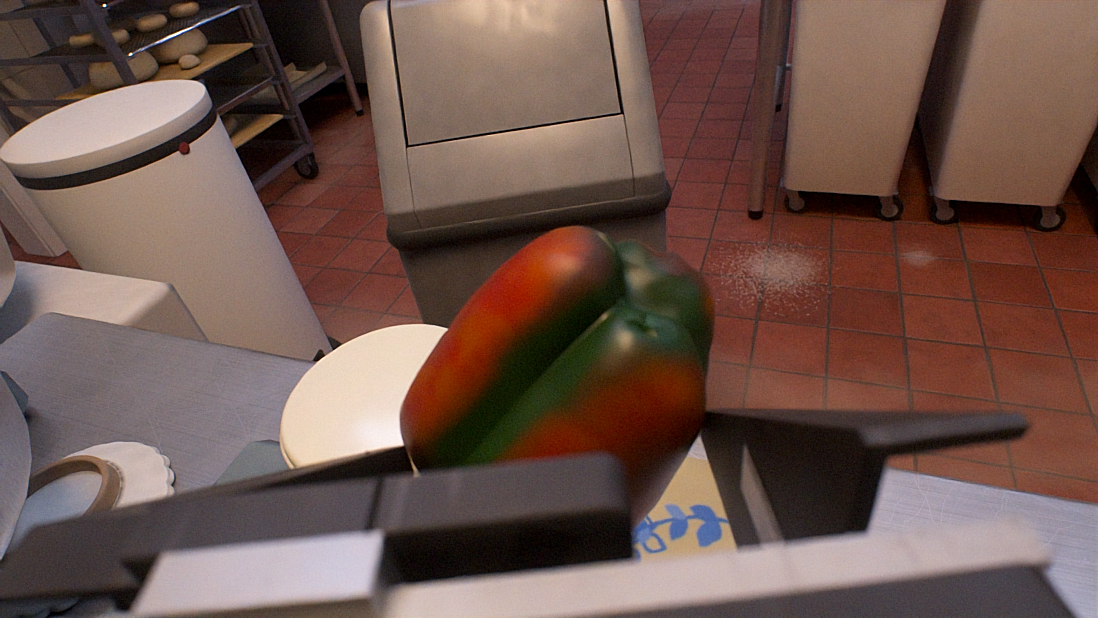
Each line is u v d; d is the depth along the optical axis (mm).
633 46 747
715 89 2556
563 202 755
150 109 1055
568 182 743
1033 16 1269
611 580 59
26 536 72
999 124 1425
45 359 535
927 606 53
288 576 58
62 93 2147
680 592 58
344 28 2741
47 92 2102
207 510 66
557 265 135
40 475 398
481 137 748
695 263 1672
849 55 1437
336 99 3073
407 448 169
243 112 2291
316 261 1930
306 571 58
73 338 554
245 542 62
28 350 549
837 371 1318
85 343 545
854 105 1506
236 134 2111
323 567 58
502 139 747
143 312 827
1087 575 291
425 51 753
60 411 479
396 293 1744
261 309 1266
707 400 1304
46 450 448
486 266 806
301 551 60
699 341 149
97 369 514
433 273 807
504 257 799
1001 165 1482
